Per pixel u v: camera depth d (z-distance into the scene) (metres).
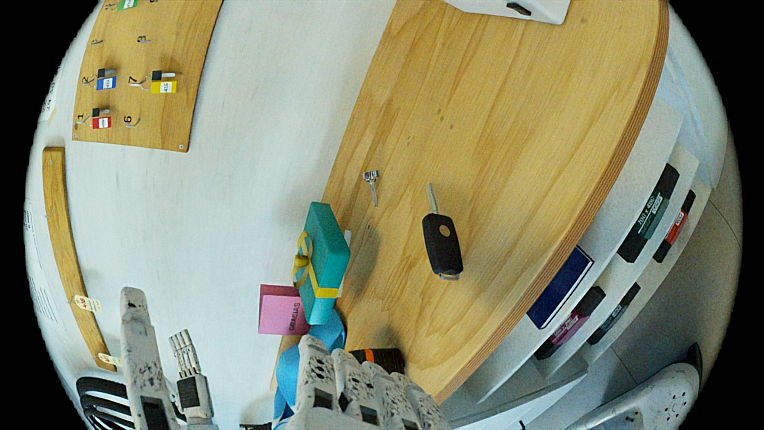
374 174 0.543
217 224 0.607
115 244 0.536
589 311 0.643
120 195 0.489
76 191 0.433
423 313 0.401
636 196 0.394
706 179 0.492
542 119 0.272
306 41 0.470
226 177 0.560
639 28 0.166
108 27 0.291
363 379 0.147
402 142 0.498
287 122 0.542
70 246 0.464
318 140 0.582
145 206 0.524
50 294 0.494
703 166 0.430
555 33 0.253
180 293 0.669
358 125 0.569
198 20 0.372
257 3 0.403
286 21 0.438
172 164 0.504
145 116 0.423
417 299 0.416
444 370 0.349
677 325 0.660
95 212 0.479
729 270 0.473
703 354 0.504
